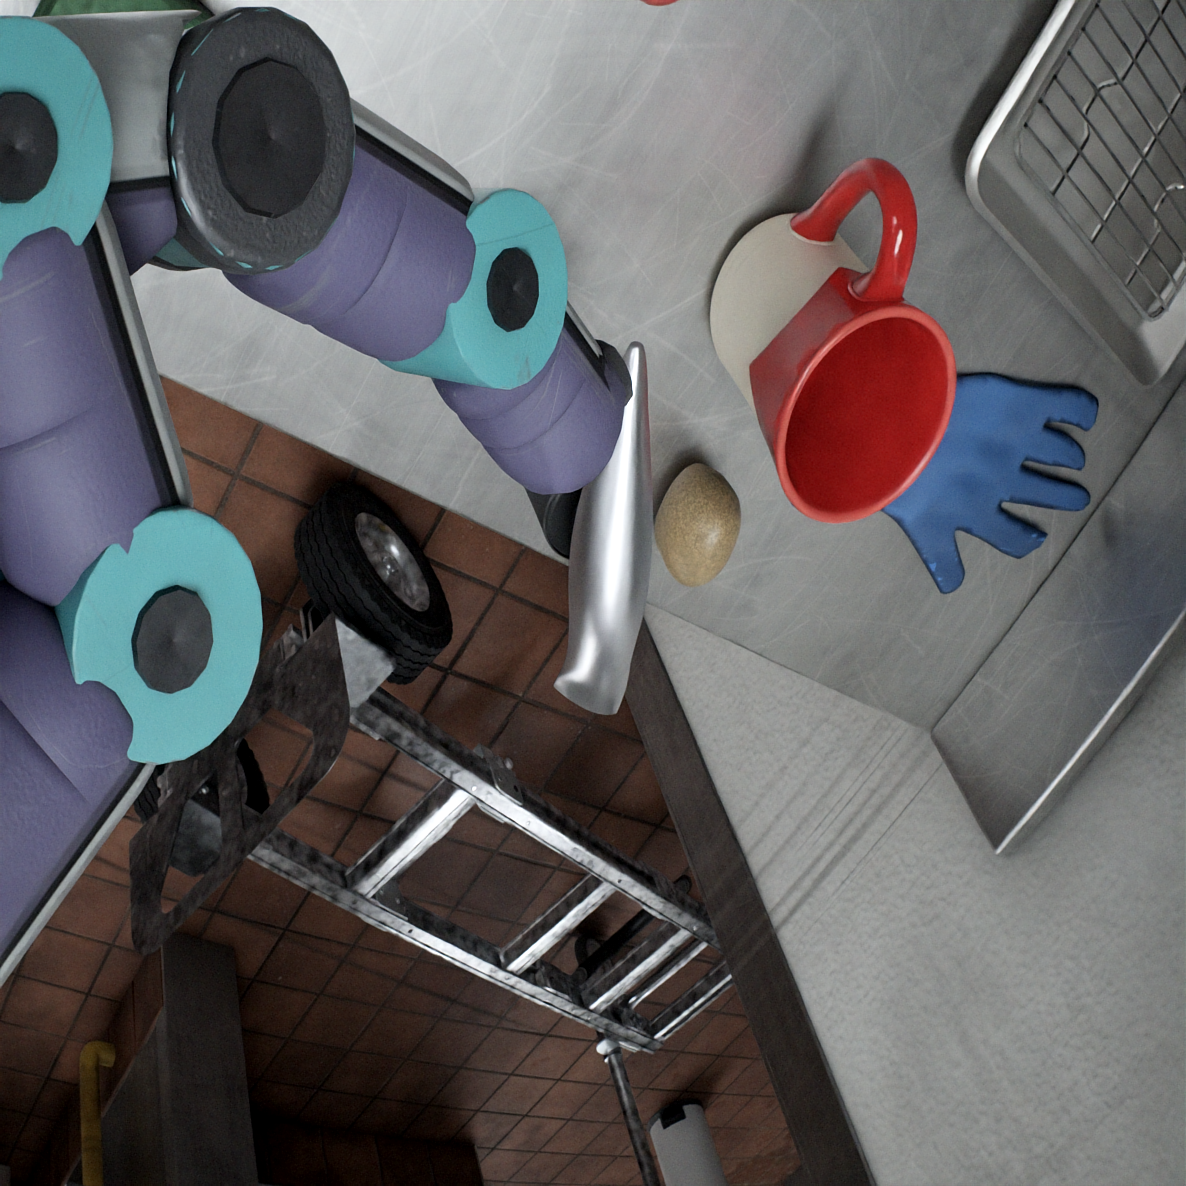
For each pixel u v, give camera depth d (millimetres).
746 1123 3236
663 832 2284
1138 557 656
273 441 1582
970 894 730
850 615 677
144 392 70
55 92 63
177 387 1499
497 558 1793
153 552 71
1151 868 616
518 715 1990
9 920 67
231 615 76
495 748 2020
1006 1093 655
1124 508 674
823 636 681
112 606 69
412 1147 2712
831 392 529
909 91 499
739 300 497
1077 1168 592
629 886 1872
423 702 1915
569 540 403
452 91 450
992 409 609
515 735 2015
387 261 92
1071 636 687
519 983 1947
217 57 78
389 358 101
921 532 643
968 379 598
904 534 653
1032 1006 660
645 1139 2032
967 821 750
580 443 112
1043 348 606
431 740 1574
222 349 483
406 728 1536
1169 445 654
